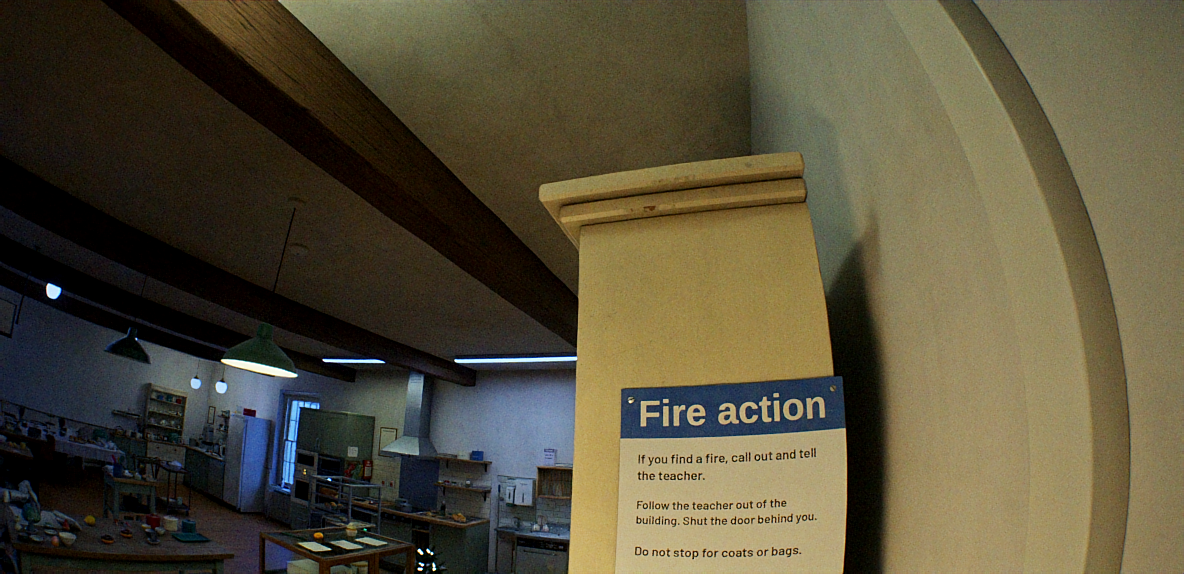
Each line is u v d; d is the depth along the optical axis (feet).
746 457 1.200
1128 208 0.234
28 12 1.910
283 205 6.456
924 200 0.915
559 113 4.535
